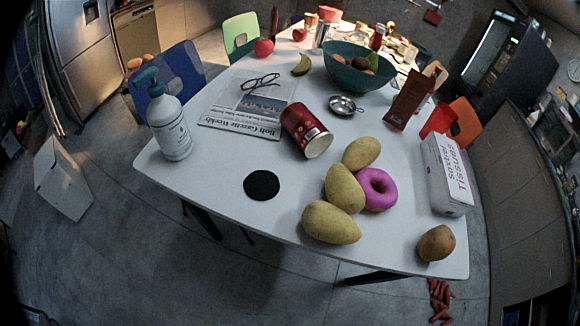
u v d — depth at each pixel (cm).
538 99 92.9
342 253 32.2
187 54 63.6
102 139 108.9
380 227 36.4
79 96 90.7
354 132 51.4
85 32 65.0
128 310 55.3
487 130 159.1
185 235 90.8
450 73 251.9
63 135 91.0
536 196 77.7
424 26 214.2
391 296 90.4
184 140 33.9
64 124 102.6
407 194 42.6
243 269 88.2
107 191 88.9
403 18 218.2
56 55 44.5
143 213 90.2
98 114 121.9
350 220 29.9
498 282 88.6
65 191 55.3
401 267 31.9
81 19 51.9
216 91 51.5
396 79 80.4
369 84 55.2
